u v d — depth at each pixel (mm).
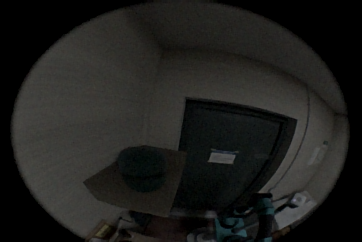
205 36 289
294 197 133
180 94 558
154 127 631
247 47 296
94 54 125
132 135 478
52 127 105
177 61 501
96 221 128
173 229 713
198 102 662
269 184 613
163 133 632
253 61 412
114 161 356
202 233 564
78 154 187
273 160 667
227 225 390
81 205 124
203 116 719
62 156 132
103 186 198
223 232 321
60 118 125
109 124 310
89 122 222
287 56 182
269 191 601
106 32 79
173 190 247
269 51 238
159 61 510
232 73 473
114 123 335
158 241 202
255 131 681
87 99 193
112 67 222
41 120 71
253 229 337
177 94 560
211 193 898
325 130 339
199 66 493
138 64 341
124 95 347
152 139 654
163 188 252
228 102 549
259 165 740
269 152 696
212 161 794
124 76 301
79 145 192
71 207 78
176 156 500
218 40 308
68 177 133
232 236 220
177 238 502
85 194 169
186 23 176
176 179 307
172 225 806
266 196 268
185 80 531
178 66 511
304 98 380
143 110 536
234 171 791
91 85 186
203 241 377
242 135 706
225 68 471
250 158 739
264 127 659
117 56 209
